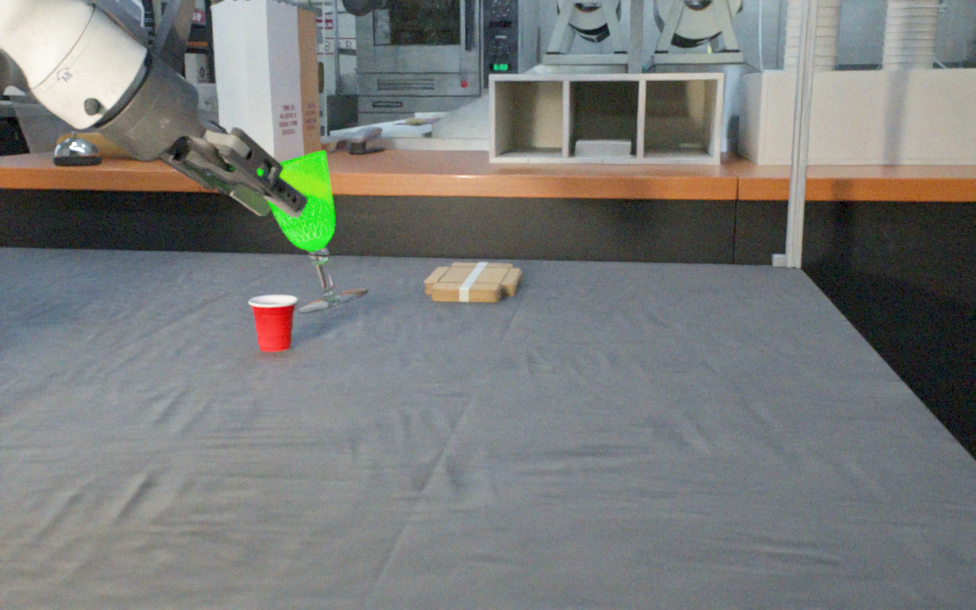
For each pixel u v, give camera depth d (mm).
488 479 736
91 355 1077
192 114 826
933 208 1760
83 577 599
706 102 2275
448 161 2143
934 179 1733
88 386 968
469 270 1464
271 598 571
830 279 1803
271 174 854
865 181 1746
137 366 1035
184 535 651
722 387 960
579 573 597
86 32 762
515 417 872
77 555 627
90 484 735
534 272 1543
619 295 1375
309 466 763
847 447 806
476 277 1405
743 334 1162
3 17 730
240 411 891
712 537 645
